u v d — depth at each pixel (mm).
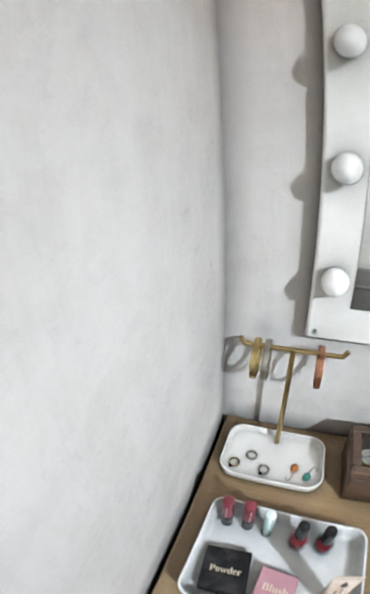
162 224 298
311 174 426
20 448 161
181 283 362
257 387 628
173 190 311
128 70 209
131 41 205
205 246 427
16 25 118
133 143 233
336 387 560
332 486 501
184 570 378
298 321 534
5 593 144
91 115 183
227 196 487
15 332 154
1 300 144
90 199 197
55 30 140
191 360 430
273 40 361
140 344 286
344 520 440
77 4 148
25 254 155
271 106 404
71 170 176
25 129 140
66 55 152
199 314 437
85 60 167
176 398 393
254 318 563
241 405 665
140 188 253
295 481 516
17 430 159
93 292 213
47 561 182
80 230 193
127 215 240
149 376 312
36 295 165
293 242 480
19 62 126
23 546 161
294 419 630
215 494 517
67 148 170
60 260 180
